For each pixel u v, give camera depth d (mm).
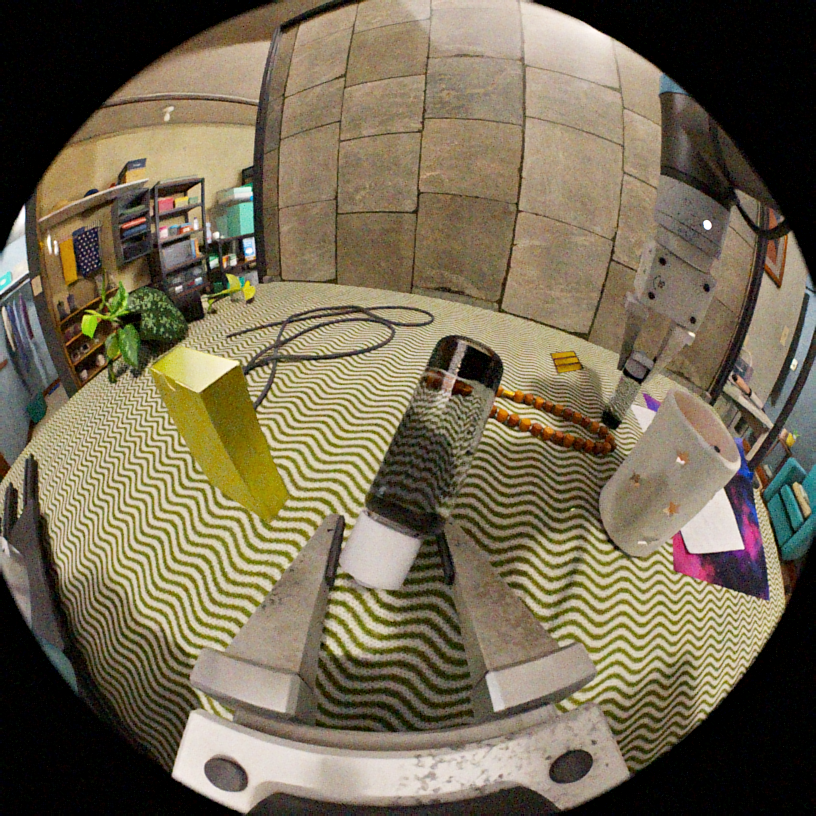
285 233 497
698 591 75
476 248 394
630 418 235
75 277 666
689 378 316
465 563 70
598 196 243
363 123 289
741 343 189
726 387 355
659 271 110
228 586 103
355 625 99
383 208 403
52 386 1338
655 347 334
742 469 146
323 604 61
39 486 79
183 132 828
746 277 126
